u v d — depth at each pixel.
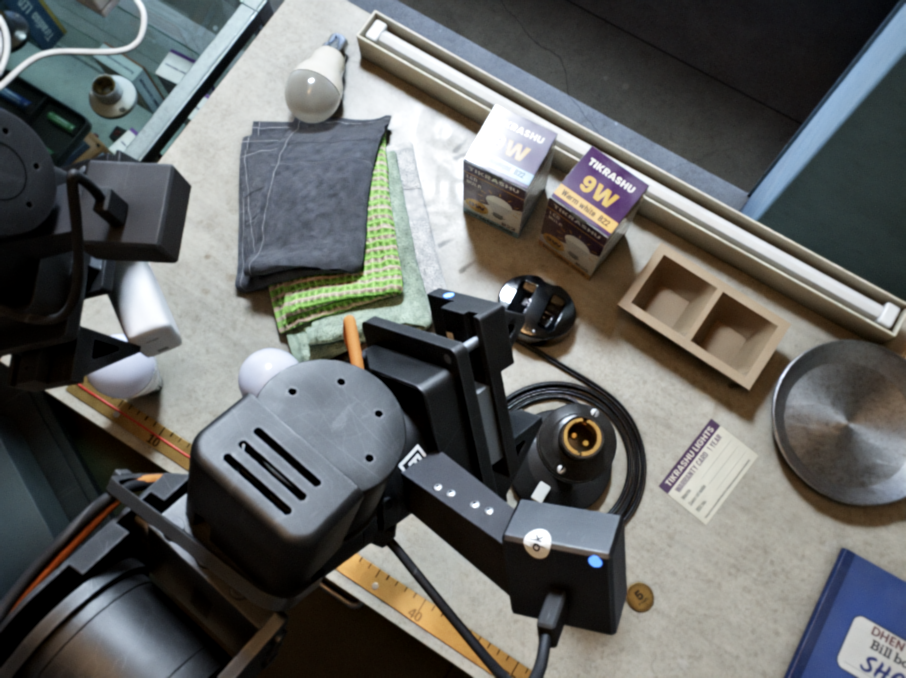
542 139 0.770
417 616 0.775
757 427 0.820
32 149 0.392
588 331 0.845
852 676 0.754
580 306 0.852
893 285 1.293
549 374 0.834
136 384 0.742
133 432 0.819
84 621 0.300
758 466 0.810
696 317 0.812
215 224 0.876
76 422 1.731
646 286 0.827
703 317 0.809
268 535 0.277
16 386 0.490
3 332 0.475
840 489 0.795
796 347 0.840
